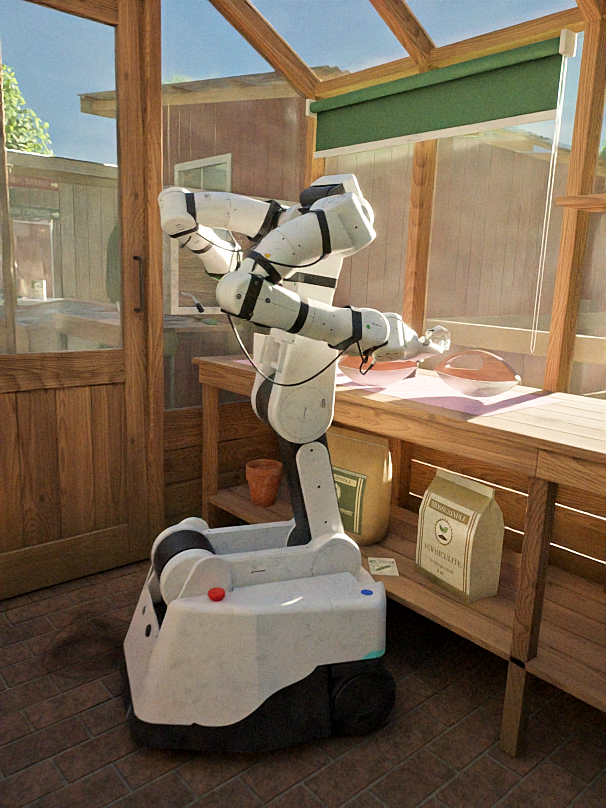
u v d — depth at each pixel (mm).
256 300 1213
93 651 1878
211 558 1465
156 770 1441
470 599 1728
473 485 1747
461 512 1734
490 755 1528
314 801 1373
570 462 1317
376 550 2042
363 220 1272
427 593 1774
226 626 1425
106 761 1462
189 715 1423
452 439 1539
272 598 1472
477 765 1493
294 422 1499
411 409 1611
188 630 1427
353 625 1471
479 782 1443
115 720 1596
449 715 1660
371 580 1698
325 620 1456
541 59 1857
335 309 1334
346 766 1475
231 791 1391
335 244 1256
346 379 2021
